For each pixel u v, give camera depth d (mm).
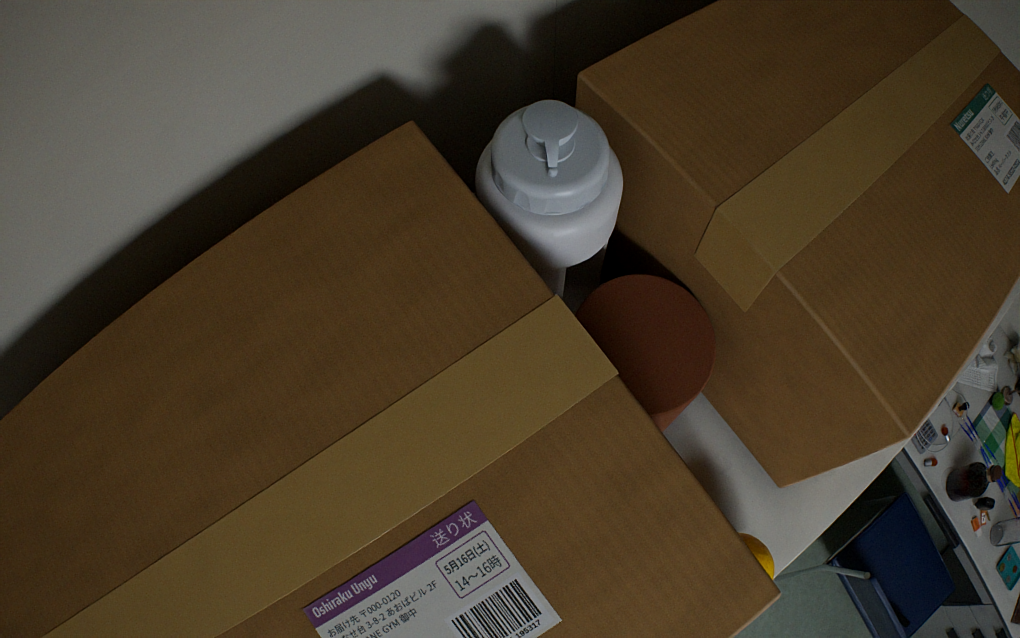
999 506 1393
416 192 358
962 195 362
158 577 286
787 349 382
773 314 374
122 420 317
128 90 297
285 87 379
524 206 370
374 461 307
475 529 295
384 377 322
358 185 361
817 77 397
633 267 514
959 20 430
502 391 317
